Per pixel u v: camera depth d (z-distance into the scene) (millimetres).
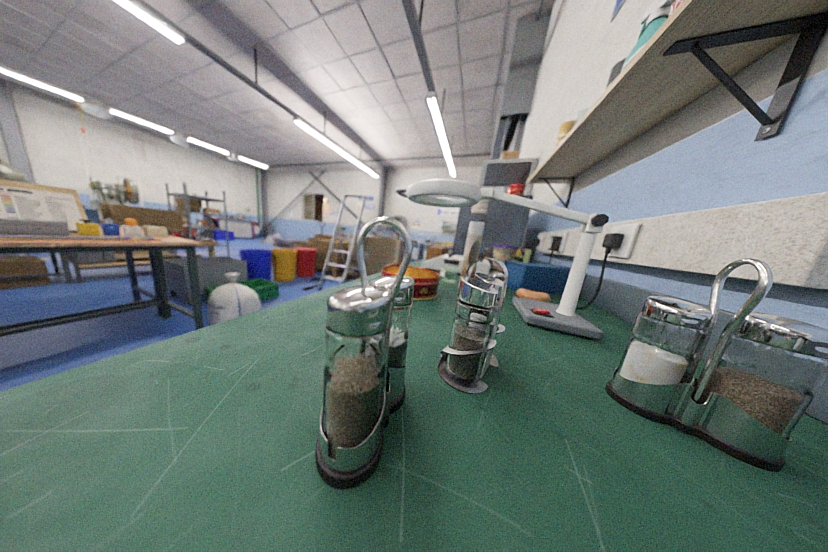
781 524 117
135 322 1654
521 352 279
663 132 478
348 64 3271
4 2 2829
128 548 85
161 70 3862
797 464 156
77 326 1520
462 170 7208
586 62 1010
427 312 393
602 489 125
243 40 3027
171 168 7981
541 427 164
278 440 134
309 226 10589
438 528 101
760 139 299
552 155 714
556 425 168
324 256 4041
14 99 5189
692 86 381
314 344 247
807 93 265
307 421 149
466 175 7180
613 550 100
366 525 99
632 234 444
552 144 1323
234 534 92
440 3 2291
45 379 161
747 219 266
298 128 5603
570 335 355
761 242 249
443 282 686
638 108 451
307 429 143
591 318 463
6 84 5076
